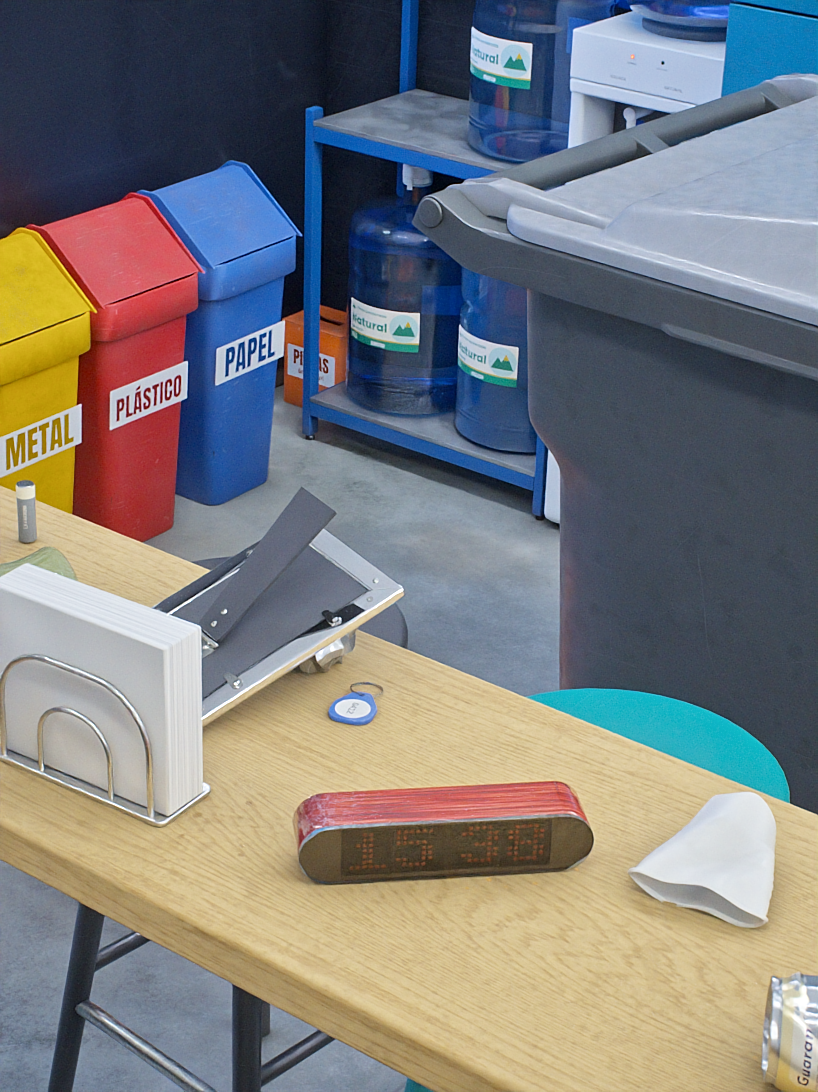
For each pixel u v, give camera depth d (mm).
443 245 2539
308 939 1294
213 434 4152
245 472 4265
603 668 2688
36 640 1406
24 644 1414
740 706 2561
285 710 1528
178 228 3965
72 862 1364
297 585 1577
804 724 2506
